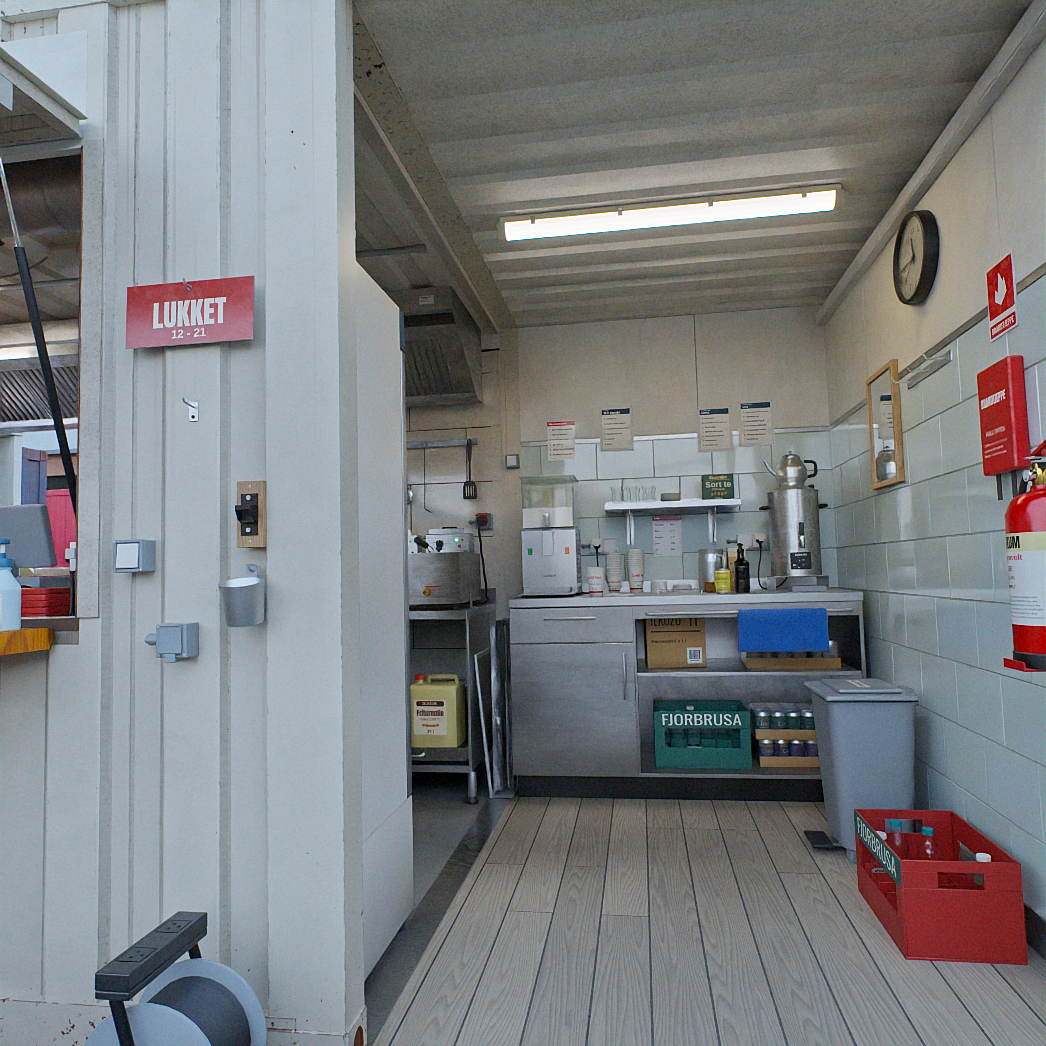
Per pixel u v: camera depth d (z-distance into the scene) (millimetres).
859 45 1954
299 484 1562
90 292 1662
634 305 3776
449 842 2829
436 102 2134
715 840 2775
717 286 3608
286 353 1585
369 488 1983
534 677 3336
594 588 3375
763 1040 1599
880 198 2751
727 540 3826
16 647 1517
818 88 2126
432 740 3324
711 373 3894
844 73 2031
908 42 1944
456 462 4071
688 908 2228
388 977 1887
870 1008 1703
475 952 2003
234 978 1396
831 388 3720
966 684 2290
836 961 1908
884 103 2168
